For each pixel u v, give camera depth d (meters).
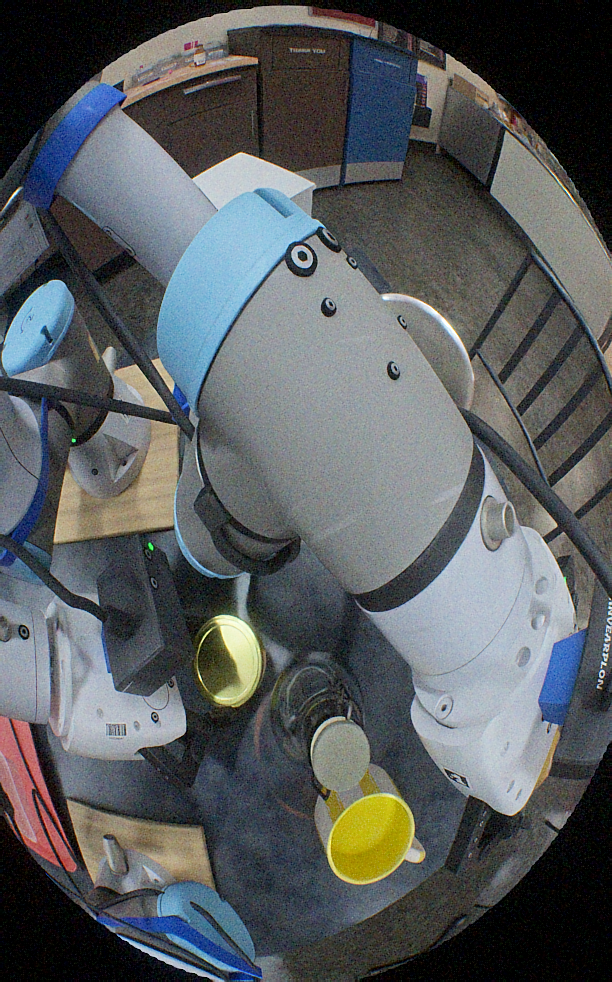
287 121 1.304
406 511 0.077
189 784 0.191
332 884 0.258
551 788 0.777
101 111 0.072
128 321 1.445
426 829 0.276
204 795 0.294
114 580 0.184
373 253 1.603
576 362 1.496
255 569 0.138
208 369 0.078
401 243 1.652
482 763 0.088
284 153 1.476
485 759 0.087
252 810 0.291
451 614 0.083
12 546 0.121
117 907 0.113
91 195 0.103
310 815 0.289
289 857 0.272
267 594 0.362
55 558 0.366
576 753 0.054
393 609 0.090
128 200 0.114
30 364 0.205
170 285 0.073
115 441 0.343
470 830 0.101
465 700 0.098
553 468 1.243
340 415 0.074
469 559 0.079
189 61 0.936
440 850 0.263
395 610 0.089
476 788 0.097
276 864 0.269
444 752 0.101
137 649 0.159
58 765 0.283
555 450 1.274
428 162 2.160
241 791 0.297
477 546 0.079
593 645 0.072
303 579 0.367
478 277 1.616
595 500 0.450
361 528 0.081
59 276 1.629
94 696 0.163
